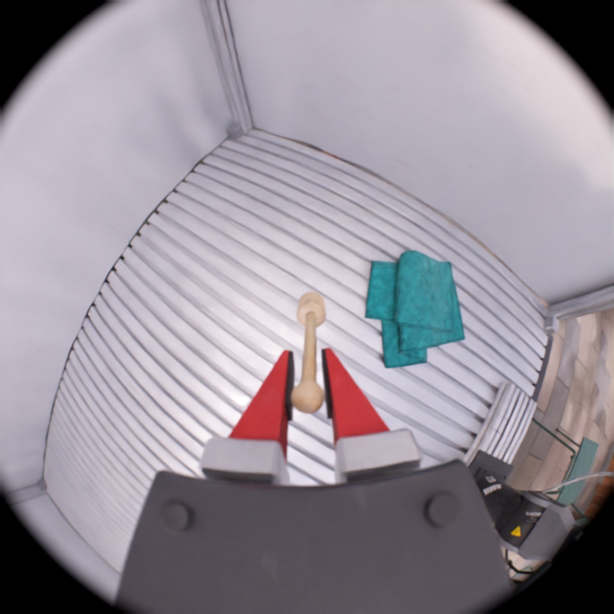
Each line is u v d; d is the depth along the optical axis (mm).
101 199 265
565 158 123
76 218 234
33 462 201
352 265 353
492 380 303
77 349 322
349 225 370
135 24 86
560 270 247
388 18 116
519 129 150
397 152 325
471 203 314
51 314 251
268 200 385
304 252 359
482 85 135
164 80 213
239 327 333
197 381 314
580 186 127
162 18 105
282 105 344
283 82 289
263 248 362
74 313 309
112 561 176
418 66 166
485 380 307
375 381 312
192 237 384
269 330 332
